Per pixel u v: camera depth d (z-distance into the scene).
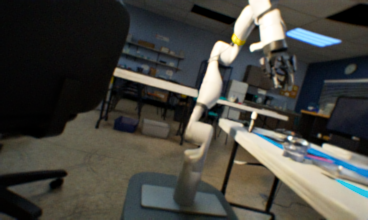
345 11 3.833
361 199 0.474
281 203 1.807
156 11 6.166
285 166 0.579
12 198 0.917
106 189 1.321
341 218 0.400
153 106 6.138
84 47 0.819
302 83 7.476
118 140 2.301
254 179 2.216
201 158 0.789
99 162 1.663
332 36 4.855
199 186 1.027
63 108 0.832
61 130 0.870
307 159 0.754
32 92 0.733
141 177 0.963
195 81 6.830
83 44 0.809
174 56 6.463
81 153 1.743
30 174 1.074
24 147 1.623
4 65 0.644
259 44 0.733
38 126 0.952
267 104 7.048
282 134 1.451
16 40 0.637
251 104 6.623
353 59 5.906
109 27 0.877
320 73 6.800
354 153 1.455
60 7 0.682
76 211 1.072
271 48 0.674
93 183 1.351
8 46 0.632
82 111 0.987
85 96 0.944
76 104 0.925
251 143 0.822
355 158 1.345
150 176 0.995
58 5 0.675
